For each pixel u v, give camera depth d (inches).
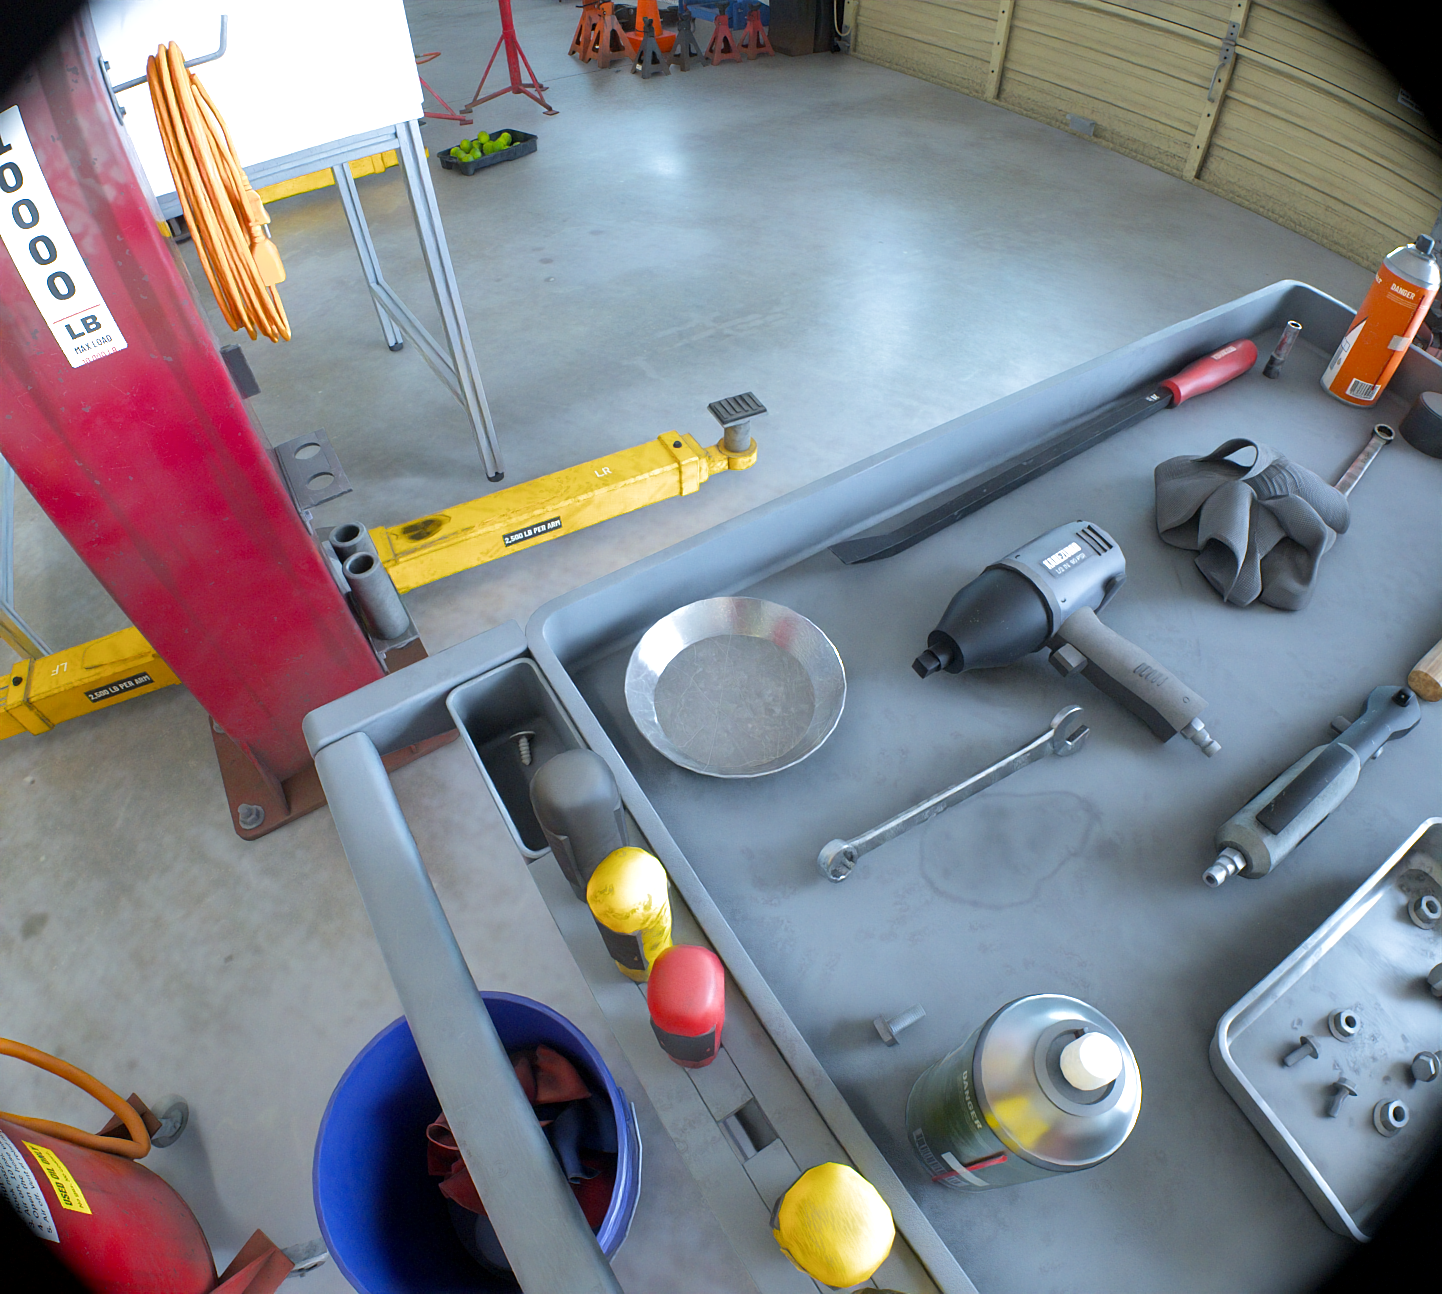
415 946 15.00
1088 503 26.38
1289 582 22.45
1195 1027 15.69
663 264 101.98
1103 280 98.79
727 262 101.98
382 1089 31.13
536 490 64.54
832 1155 12.66
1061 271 100.23
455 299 59.80
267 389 85.76
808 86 157.27
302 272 105.30
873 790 19.62
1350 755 17.08
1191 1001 16.04
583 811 12.32
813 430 77.86
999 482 26.17
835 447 76.04
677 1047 11.73
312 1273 34.96
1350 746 18.73
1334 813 18.71
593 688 21.81
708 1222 36.88
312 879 48.85
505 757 20.81
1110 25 122.72
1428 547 24.93
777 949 17.17
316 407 82.88
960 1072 11.63
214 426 35.01
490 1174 12.47
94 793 52.82
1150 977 16.44
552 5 228.99
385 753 19.39
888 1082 15.36
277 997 44.05
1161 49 117.36
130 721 56.86
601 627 21.93
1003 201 115.66
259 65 41.54
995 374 83.96
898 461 24.57
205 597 40.52
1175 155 125.17
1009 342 88.28
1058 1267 13.05
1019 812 19.13
